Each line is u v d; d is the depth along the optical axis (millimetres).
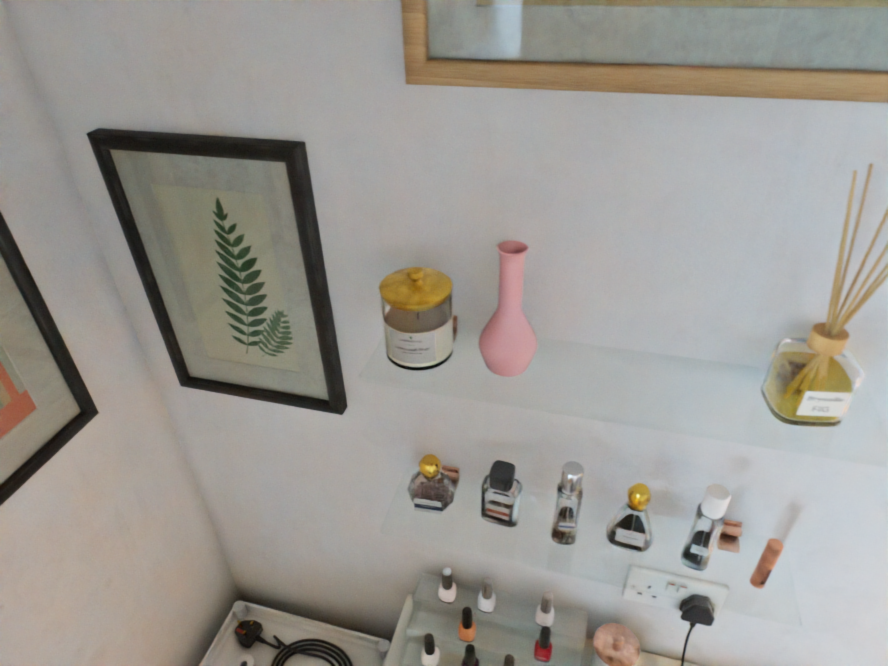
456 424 873
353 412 918
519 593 1078
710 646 1016
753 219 595
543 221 656
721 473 793
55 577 862
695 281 649
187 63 661
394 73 607
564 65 540
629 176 603
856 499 758
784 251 605
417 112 624
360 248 741
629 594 979
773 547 719
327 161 684
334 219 727
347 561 1173
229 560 1302
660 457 805
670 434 778
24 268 725
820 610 893
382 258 741
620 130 581
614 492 866
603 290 684
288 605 1350
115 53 678
